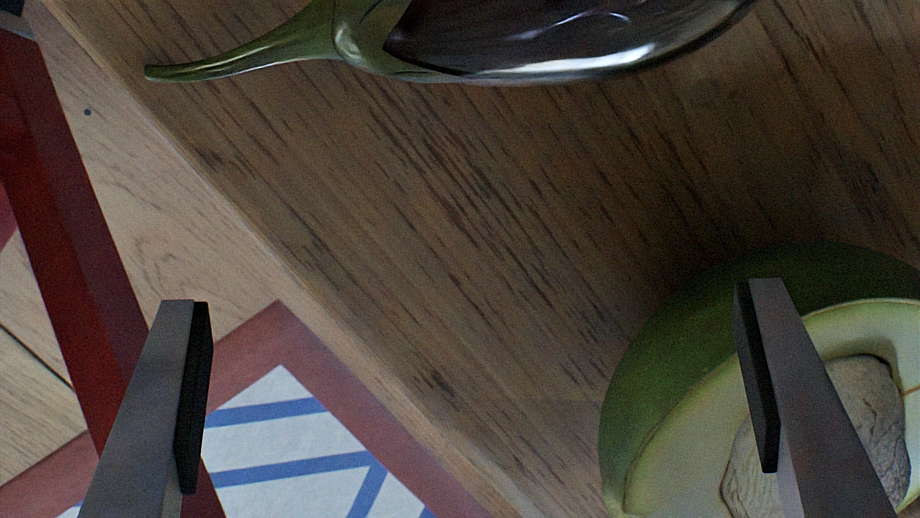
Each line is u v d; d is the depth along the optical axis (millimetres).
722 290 451
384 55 365
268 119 408
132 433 256
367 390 1820
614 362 500
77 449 1708
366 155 425
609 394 464
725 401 443
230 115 403
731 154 473
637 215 471
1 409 1650
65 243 1154
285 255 433
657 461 445
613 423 453
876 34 470
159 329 276
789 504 251
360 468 1876
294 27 375
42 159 1211
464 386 482
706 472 456
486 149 438
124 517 241
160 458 251
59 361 1646
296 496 1862
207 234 1632
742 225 490
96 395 1077
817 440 252
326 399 1799
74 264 1139
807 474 246
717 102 460
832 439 252
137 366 269
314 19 373
